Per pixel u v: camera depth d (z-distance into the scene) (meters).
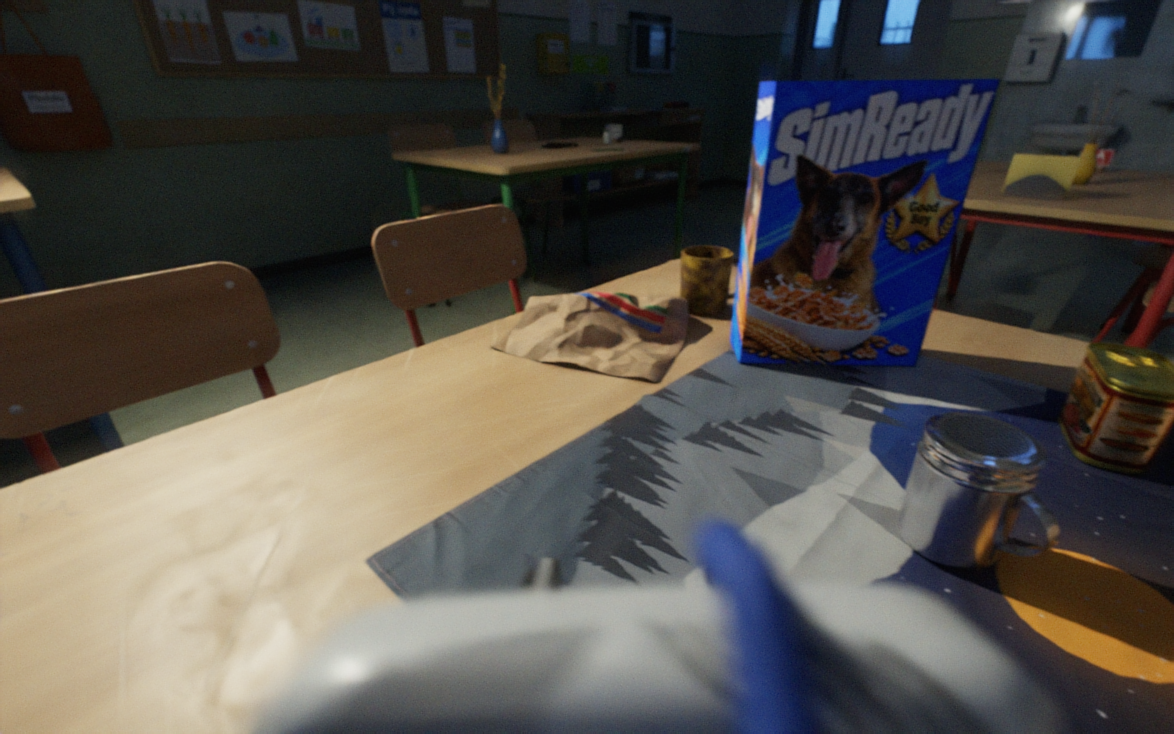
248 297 0.805
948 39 4.378
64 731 0.296
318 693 0.061
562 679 0.061
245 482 0.485
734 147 5.920
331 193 3.286
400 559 0.403
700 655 0.061
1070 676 0.319
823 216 0.596
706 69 5.361
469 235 1.109
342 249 3.437
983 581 0.380
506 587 0.379
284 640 0.345
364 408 0.597
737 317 0.699
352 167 3.324
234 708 0.307
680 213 2.803
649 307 0.736
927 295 0.630
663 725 0.057
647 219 4.526
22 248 1.181
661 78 4.960
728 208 4.917
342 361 2.177
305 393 0.628
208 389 1.980
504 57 3.802
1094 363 0.503
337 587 0.381
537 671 0.062
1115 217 1.468
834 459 0.507
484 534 0.425
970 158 0.562
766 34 5.311
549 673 0.061
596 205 4.879
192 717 0.302
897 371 0.663
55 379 0.671
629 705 0.058
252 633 0.349
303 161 3.126
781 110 0.552
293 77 2.947
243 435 0.552
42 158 2.400
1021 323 2.471
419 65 3.401
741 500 0.457
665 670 0.060
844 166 0.572
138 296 0.718
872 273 0.622
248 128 2.887
